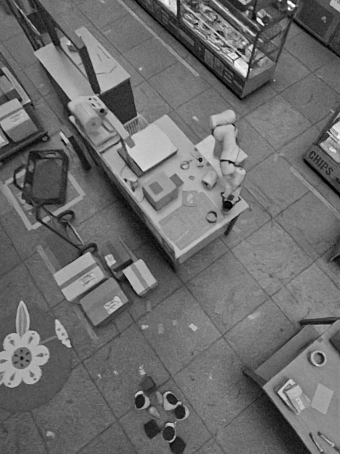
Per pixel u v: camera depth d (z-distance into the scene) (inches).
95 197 128.83
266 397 102.67
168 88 147.08
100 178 131.78
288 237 121.08
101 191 129.65
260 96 144.28
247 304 112.92
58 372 106.26
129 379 105.53
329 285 114.54
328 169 121.55
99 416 101.88
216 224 90.20
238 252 119.49
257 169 131.47
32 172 131.64
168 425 97.97
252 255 118.98
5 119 124.68
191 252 111.83
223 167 80.60
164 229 89.95
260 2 104.20
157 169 96.95
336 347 75.97
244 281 115.71
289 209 125.01
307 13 150.58
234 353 107.53
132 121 125.05
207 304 113.20
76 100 96.87
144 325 111.28
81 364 107.45
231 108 142.34
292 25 159.42
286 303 112.75
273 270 116.87
